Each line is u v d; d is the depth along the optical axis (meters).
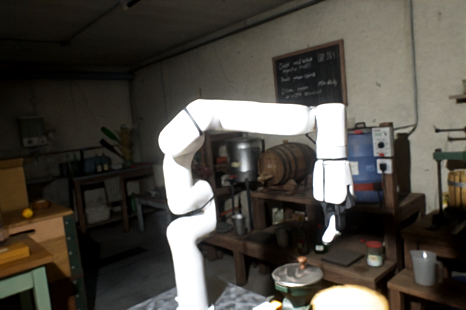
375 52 2.585
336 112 0.864
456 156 1.966
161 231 4.496
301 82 3.082
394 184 2.142
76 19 2.958
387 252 2.199
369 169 2.283
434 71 2.314
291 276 0.765
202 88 4.152
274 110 0.877
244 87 3.632
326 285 2.774
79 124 4.943
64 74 4.673
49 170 4.682
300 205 3.294
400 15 2.423
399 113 2.516
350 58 2.735
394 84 2.515
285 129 0.869
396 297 1.909
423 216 2.428
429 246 1.972
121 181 4.732
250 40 3.484
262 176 2.771
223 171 3.762
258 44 3.414
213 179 3.451
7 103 4.381
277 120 0.873
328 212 0.927
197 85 4.216
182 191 1.082
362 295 0.200
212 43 3.911
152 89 4.998
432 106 2.351
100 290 3.088
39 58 4.249
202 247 3.652
